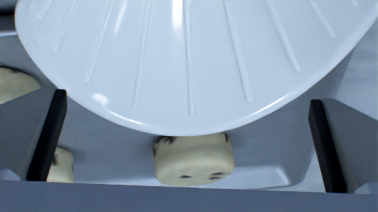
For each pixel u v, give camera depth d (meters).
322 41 0.262
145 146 0.592
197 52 0.281
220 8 0.278
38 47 0.240
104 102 0.271
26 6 0.213
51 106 0.132
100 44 0.265
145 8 0.274
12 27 0.375
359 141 0.122
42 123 0.126
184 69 0.281
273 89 0.277
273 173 0.664
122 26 0.271
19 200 0.082
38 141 0.123
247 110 0.282
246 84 0.279
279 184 0.664
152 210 0.081
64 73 0.256
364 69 0.494
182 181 0.585
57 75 0.254
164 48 0.279
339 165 0.120
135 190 0.084
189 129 0.284
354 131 0.126
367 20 0.242
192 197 0.084
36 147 0.122
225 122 0.283
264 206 0.083
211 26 0.279
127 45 0.273
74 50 0.258
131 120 0.277
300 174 0.635
